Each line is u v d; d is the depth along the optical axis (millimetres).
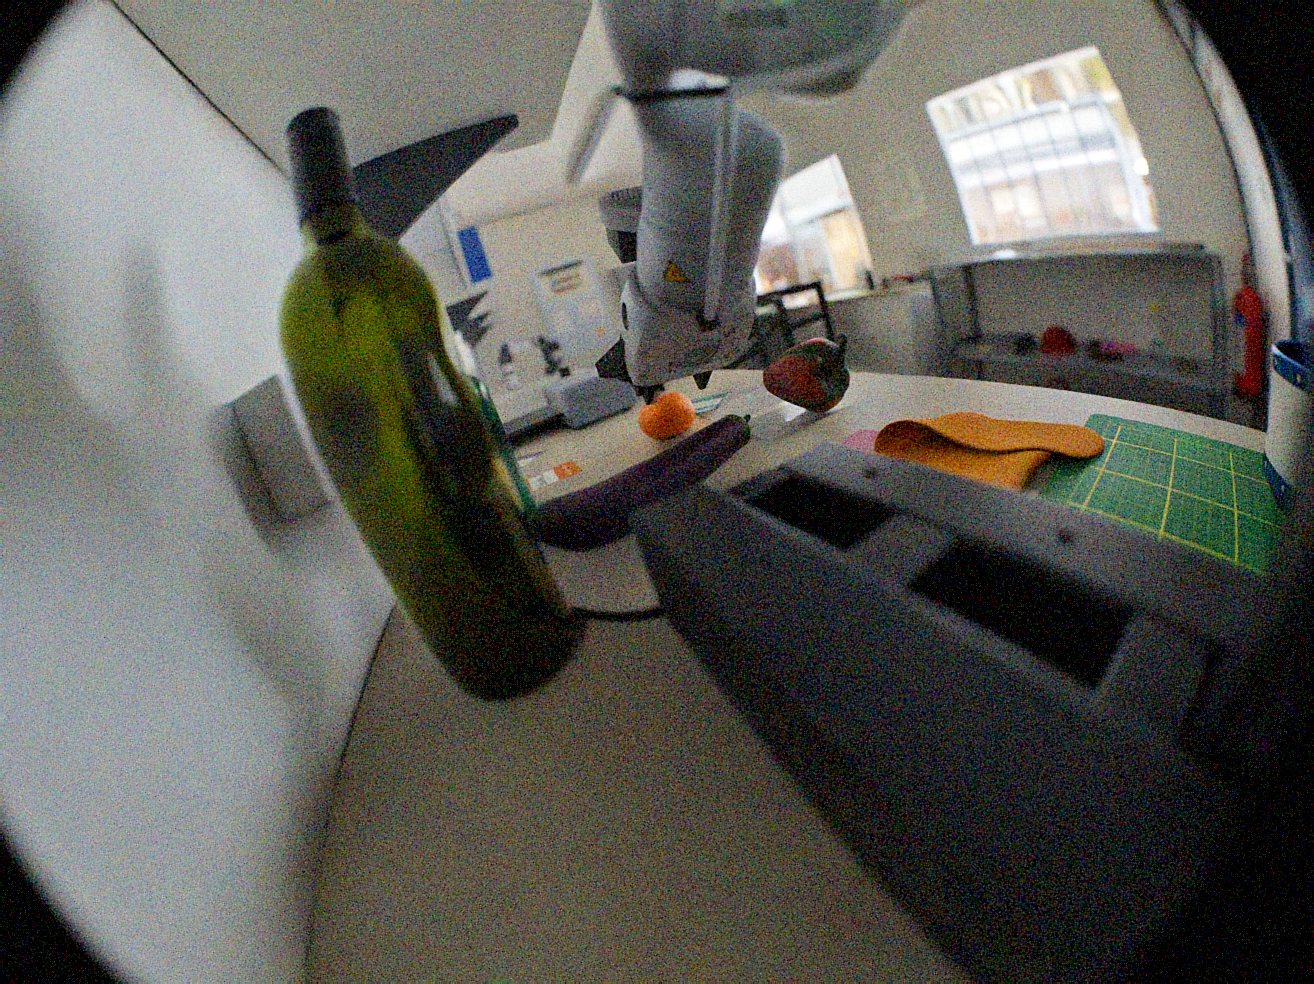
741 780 104
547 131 451
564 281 3345
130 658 59
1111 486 119
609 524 260
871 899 51
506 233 3124
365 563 286
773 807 91
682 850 86
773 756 103
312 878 76
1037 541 81
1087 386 1097
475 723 160
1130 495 105
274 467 186
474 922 68
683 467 301
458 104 318
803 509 188
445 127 352
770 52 82
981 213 4877
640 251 221
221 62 94
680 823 95
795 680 74
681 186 155
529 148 2022
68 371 52
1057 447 162
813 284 1905
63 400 50
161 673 71
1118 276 742
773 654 83
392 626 267
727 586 112
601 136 2032
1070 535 74
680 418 470
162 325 113
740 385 654
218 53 85
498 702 171
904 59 1089
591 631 205
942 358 1728
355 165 339
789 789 94
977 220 5040
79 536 52
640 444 513
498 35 228
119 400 82
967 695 51
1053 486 148
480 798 119
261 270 228
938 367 1728
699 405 596
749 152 138
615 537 268
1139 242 567
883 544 115
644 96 116
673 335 273
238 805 71
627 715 146
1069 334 1016
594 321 3497
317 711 151
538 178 2519
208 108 122
